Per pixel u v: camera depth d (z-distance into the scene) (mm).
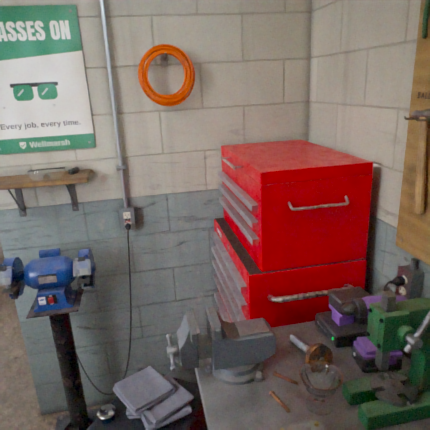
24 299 1960
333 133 1717
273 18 1779
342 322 1276
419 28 1122
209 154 1913
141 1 1661
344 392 1047
